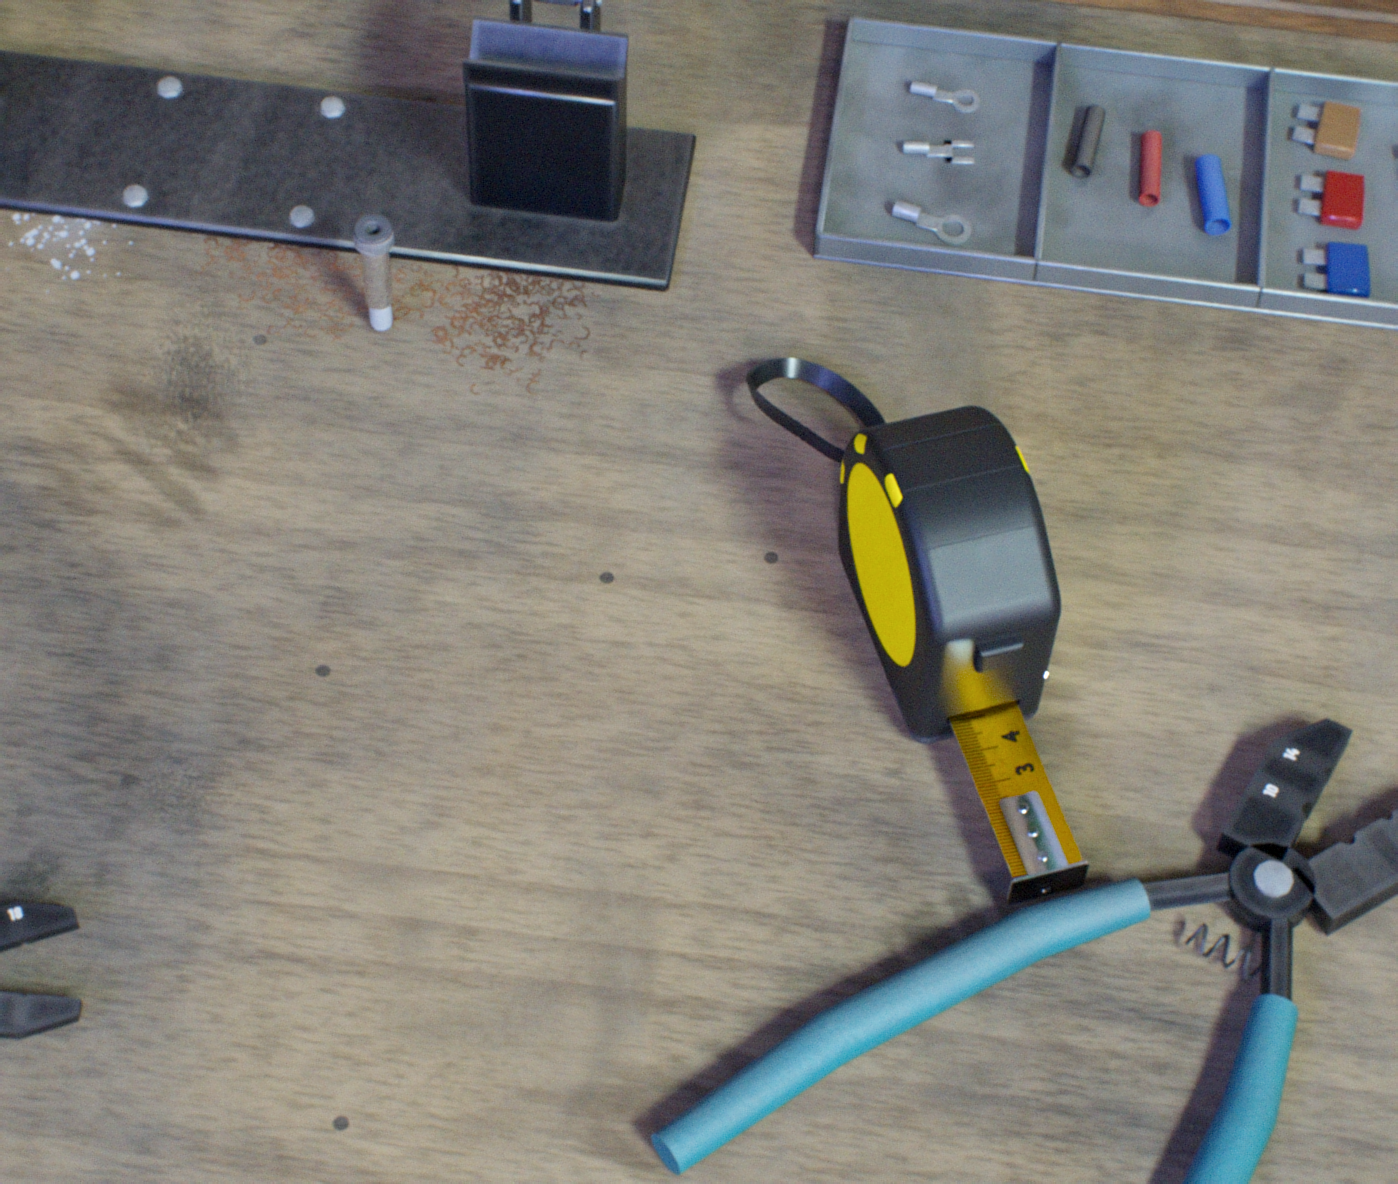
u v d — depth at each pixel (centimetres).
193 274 91.9
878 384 90.2
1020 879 79.4
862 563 84.1
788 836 81.7
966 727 82.2
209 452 88.3
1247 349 91.3
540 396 89.7
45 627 84.8
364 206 92.9
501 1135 76.8
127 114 94.7
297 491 87.6
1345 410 90.1
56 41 97.0
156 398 89.3
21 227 92.7
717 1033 78.5
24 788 82.0
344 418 89.0
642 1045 78.3
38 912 79.0
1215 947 79.7
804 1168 76.5
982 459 79.8
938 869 81.3
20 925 78.8
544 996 79.0
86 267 91.9
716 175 94.5
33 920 78.9
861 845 81.6
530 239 92.3
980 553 79.0
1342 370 90.9
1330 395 90.4
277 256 92.3
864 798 82.4
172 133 94.3
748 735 83.4
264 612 85.3
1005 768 81.5
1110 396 90.2
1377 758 83.5
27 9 97.7
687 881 80.9
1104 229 93.4
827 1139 77.0
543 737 83.2
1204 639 85.5
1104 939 80.3
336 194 93.1
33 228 92.7
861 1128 77.1
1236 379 90.6
